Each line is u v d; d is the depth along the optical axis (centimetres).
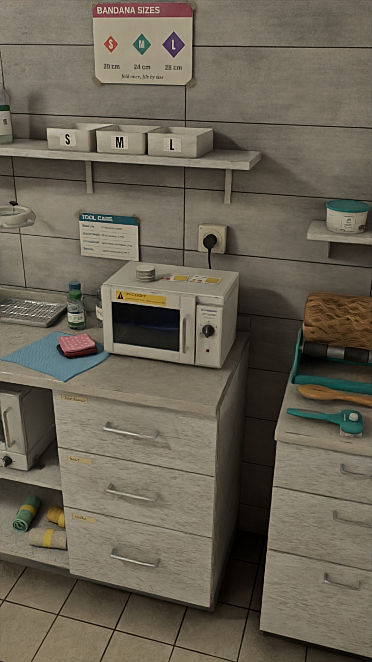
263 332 198.2
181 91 173.9
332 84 162.2
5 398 183.7
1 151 175.2
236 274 179.4
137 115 180.3
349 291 184.4
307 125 168.2
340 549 162.1
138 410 166.4
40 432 199.3
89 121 185.1
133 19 168.5
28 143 183.7
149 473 174.8
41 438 200.8
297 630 179.1
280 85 165.9
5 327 198.7
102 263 204.3
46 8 174.8
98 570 198.3
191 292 165.3
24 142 185.6
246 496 228.4
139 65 173.2
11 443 188.3
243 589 210.3
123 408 167.6
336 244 179.6
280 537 166.2
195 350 180.4
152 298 167.2
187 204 187.4
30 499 225.7
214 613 201.1
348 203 168.0
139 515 182.8
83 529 192.2
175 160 162.0
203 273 179.7
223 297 163.0
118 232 196.8
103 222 196.9
